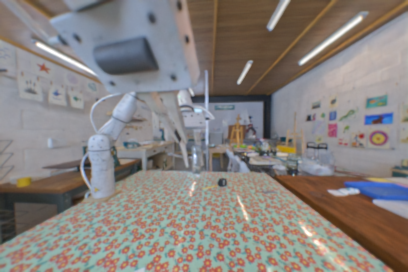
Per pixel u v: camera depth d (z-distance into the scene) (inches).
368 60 86.70
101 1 3.48
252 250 13.90
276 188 28.99
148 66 4.25
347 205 23.47
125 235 16.08
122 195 26.35
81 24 4.02
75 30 4.21
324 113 119.10
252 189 28.59
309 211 20.58
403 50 70.98
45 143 53.15
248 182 32.56
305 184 32.90
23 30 79.22
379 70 81.10
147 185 31.23
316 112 129.21
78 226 17.70
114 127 26.49
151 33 3.82
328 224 17.68
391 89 75.69
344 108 102.27
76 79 65.36
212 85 170.87
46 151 53.42
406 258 13.67
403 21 70.89
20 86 43.01
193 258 13.08
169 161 136.06
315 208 24.33
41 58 52.12
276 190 28.01
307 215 19.61
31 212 48.83
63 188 38.13
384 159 78.98
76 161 50.22
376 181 34.17
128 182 33.21
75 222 18.49
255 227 17.24
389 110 76.62
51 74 55.07
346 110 99.89
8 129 43.47
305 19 73.09
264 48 98.28
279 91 197.69
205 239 15.38
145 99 6.56
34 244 14.88
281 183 35.94
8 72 43.50
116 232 16.57
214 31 79.16
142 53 3.92
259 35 84.96
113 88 5.95
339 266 12.19
